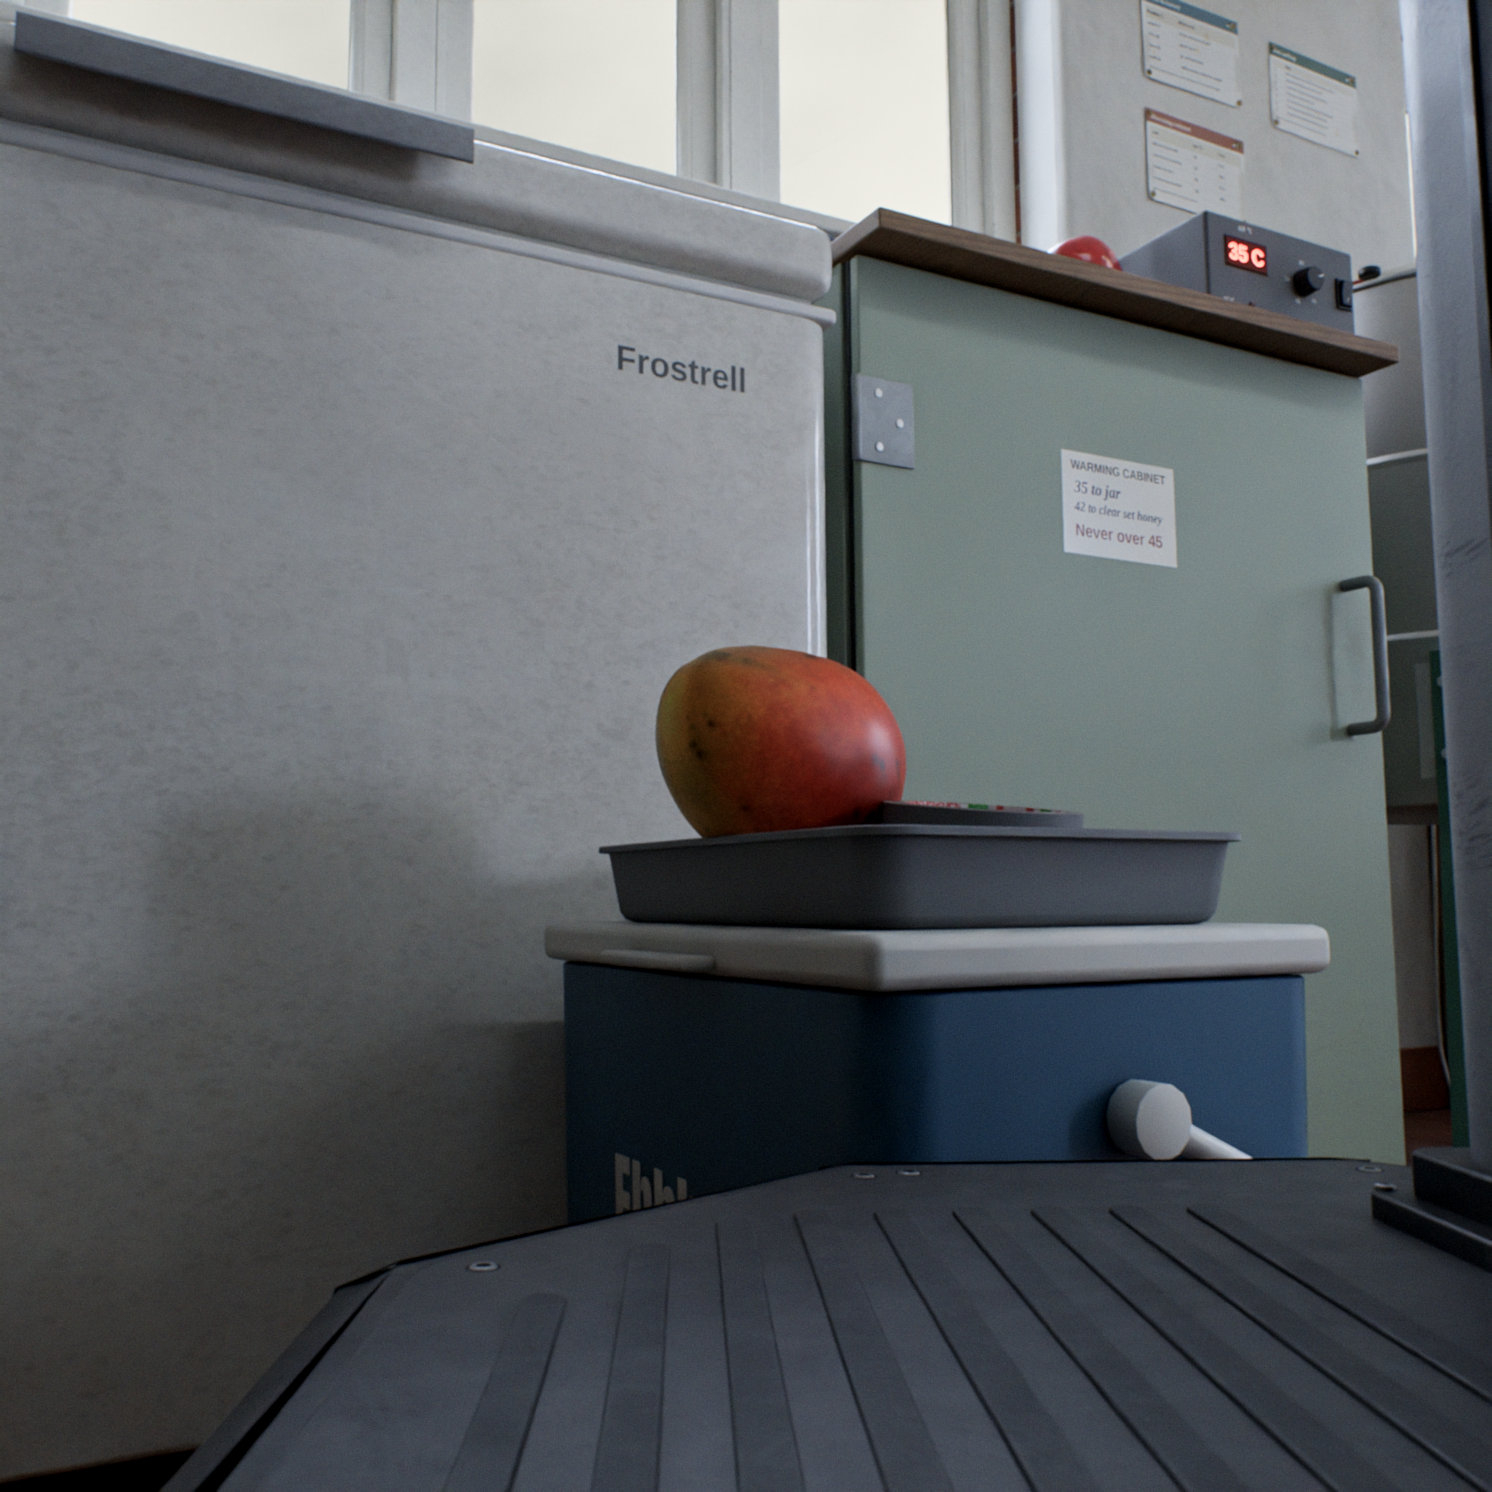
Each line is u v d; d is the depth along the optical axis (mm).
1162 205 2162
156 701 810
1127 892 663
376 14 1727
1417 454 1607
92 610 799
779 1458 220
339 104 857
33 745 778
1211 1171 452
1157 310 1252
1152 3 2193
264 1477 220
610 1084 778
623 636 954
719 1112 665
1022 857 632
